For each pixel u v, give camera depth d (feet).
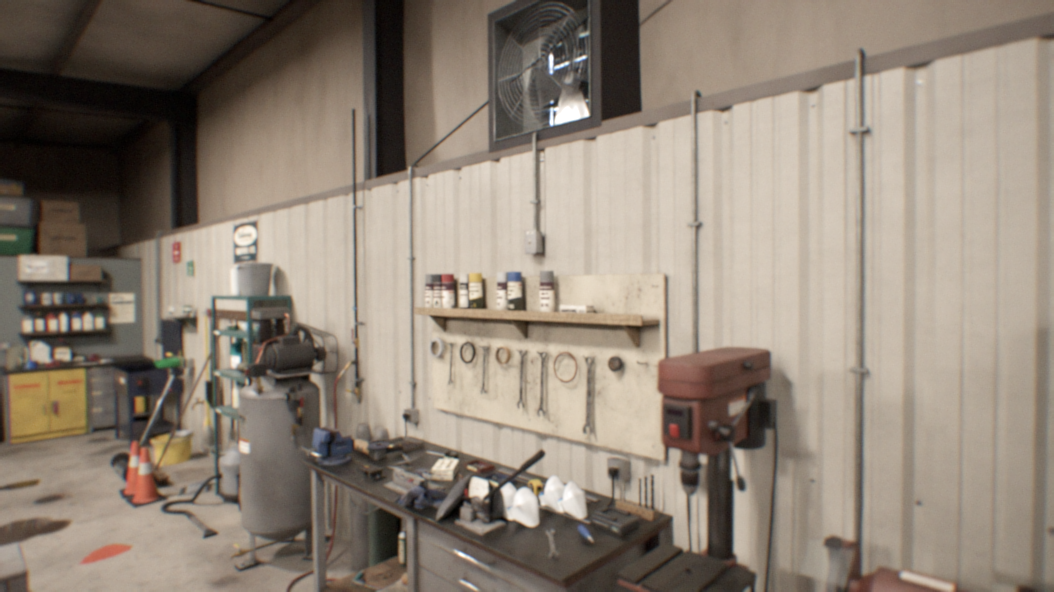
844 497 6.002
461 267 10.377
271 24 17.119
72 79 20.384
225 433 18.863
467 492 7.237
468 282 9.619
